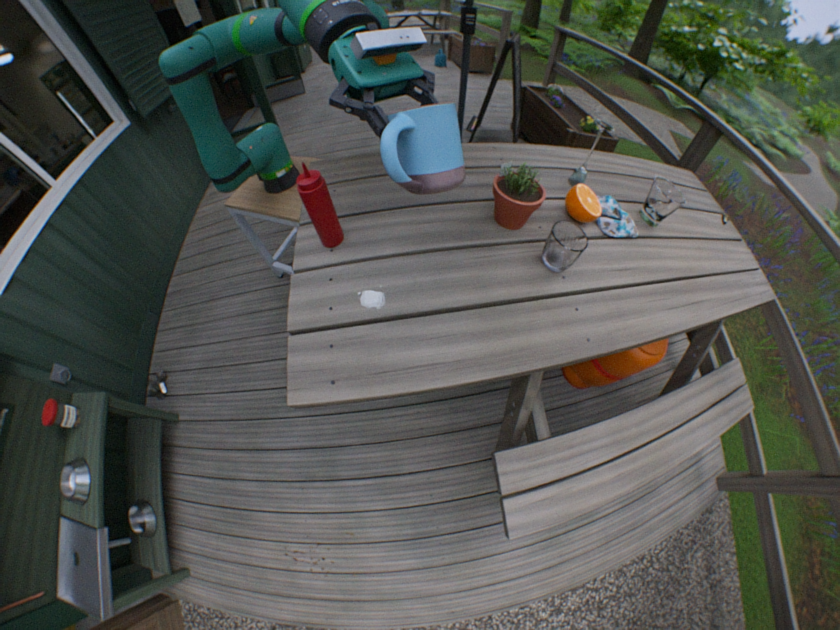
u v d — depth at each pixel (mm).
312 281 549
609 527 870
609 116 2500
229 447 1061
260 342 1288
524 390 693
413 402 1163
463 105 1189
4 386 346
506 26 2094
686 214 667
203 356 1254
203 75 384
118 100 771
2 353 356
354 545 902
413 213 623
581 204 547
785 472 502
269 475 1018
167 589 675
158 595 632
